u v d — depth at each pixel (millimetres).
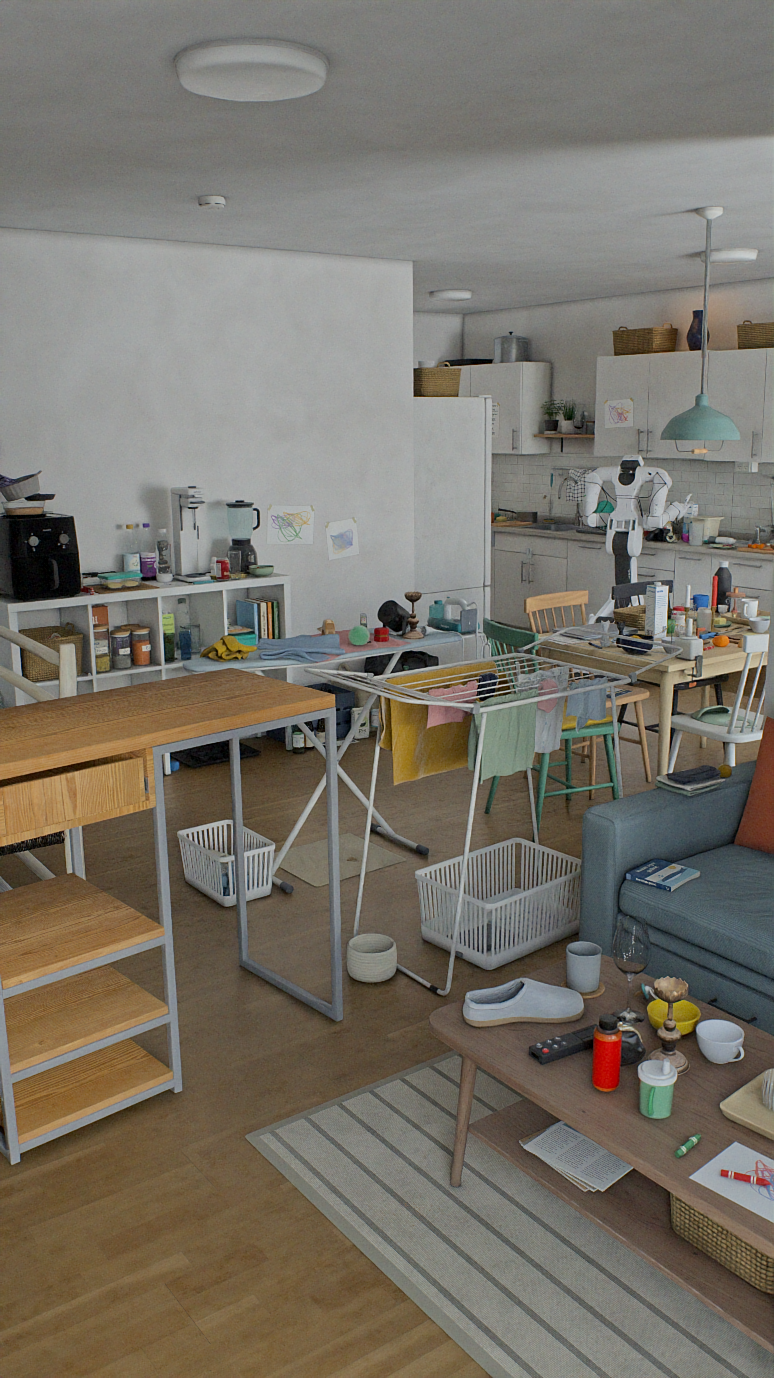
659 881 3235
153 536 5883
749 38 2686
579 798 5337
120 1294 2305
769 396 7119
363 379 6456
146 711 2994
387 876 4450
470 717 3926
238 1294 2305
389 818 5100
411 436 6721
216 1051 3217
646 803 3415
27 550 5113
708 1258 2157
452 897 3726
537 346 9143
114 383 5616
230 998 3516
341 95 3156
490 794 5124
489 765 3468
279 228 5341
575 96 3184
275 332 6081
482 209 4914
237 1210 2558
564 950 3810
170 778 5707
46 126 3426
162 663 5612
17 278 5253
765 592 7061
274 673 6149
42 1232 2487
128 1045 3129
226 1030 3329
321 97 3173
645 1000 2590
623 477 7472
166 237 5547
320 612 6568
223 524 6105
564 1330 2194
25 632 5533
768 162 4015
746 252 6079
